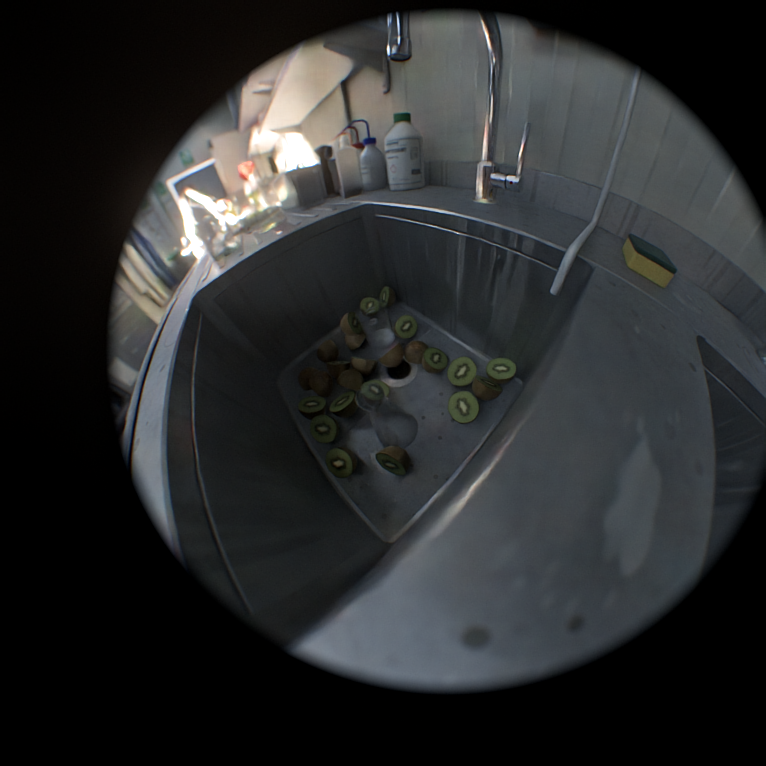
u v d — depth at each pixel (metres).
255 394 0.242
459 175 0.421
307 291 0.367
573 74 0.123
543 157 0.286
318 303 0.406
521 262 0.245
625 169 0.201
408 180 0.410
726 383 0.106
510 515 0.055
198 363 0.131
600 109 0.149
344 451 0.270
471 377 0.377
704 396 0.076
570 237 0.225
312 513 0.157
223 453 0.103
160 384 0.073
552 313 0.261
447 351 0.451
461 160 0.398
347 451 0.274
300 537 0.110
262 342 0.327
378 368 0.421
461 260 0.313
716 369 0.114
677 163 0.127
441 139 0.376
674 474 0.053
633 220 0.244
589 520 0.050
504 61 0.155
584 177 0.264
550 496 0.058
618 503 0.052
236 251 0.268
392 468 0.278
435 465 0.304
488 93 0.157
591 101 0.147
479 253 0.281
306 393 0.375
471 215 0.252
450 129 0.342
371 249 0.440
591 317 0.120
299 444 0.276
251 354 0.308
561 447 0.070
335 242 0.357
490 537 0.051
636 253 0.168
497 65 0.116
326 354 0.388
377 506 0.256
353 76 0.285
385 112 0.372
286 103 0.310
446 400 0.379
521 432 0.075
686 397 0.078
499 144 0.316
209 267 0.232
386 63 0.225
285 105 0.321
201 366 0.135
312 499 0.181
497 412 0.364
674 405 0.076
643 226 0.236
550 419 0.078
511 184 0.255
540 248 0.213
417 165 0.393
